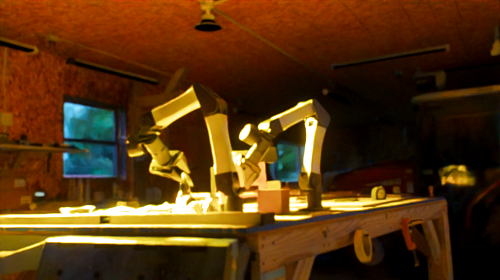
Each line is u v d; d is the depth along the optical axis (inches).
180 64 230.85
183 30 182.70
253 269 48.76
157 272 48.47
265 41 196.98
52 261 57.07
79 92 219.96
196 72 247.34
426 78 256.51
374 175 235.14
